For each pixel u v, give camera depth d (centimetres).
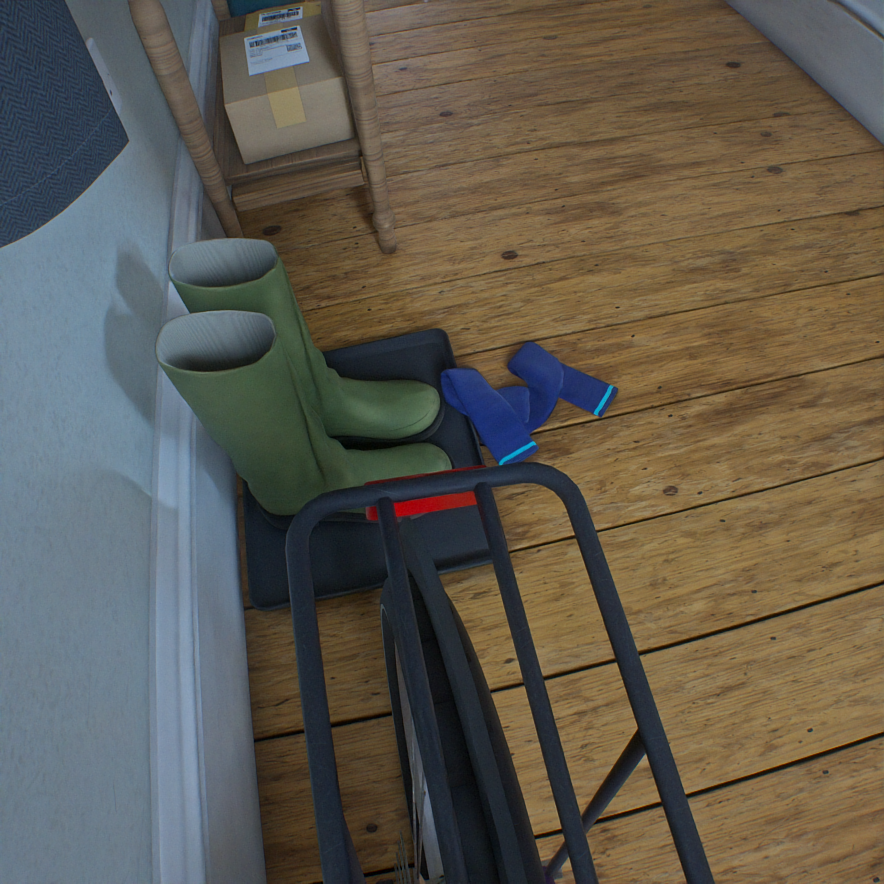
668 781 21.9
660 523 83.9
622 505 85.8
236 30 130.3
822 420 90.2
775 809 64.6
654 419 92.5
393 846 66.1
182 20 121.5
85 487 52.5
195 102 85.2
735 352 97.9
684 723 70.5
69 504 49.2
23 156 35.7
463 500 31.4
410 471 84.5
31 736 37.7
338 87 94.1
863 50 123.3
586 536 27.3
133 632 55.3
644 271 108.6
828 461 86.5
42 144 36.5
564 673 76.7
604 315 103.8
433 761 22.1
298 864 65.7
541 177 124.4
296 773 70.9
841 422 89.7
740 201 117.0
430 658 32.9
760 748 68.1
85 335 57.9
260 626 80.7
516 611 25.4
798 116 131.7
